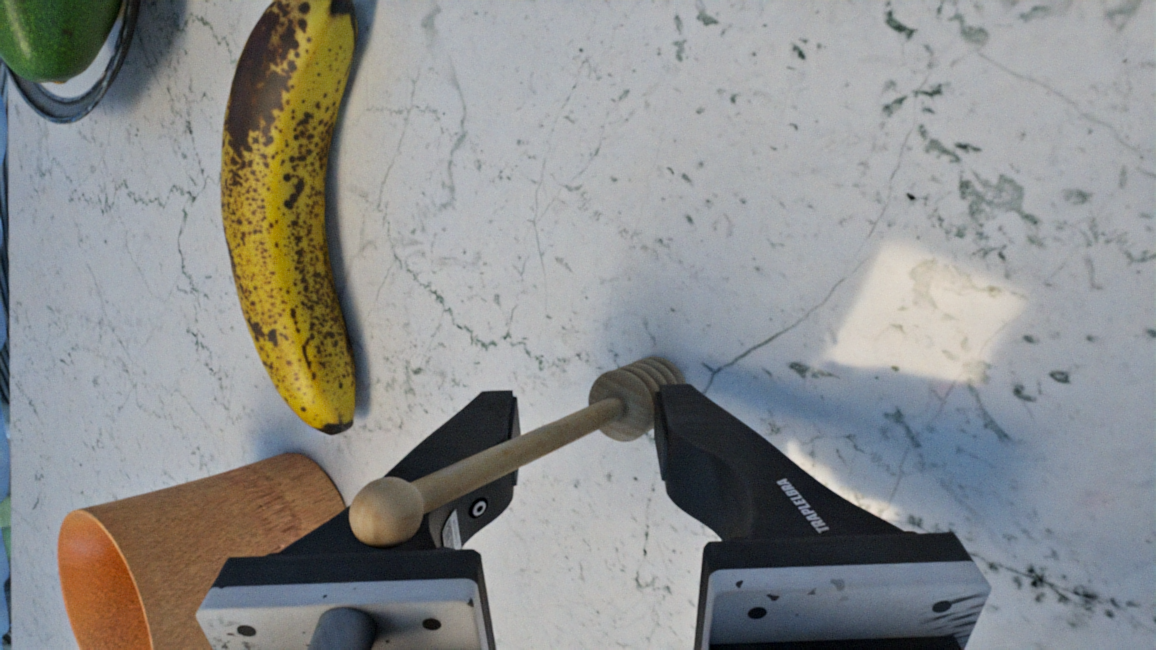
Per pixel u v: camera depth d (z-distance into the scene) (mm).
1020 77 140
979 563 158
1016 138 142
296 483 289
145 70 339
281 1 229
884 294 161
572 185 206
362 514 108
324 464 302
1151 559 140
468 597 99
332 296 269
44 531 534
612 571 220
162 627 227
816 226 167
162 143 341
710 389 190
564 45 200
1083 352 141
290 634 102
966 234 149
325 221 276
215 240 326
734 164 177
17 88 363
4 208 1036
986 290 149
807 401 175
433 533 131
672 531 204
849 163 161
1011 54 140
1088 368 141
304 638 102
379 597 99
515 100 213
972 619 103
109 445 436
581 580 228
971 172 147
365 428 282
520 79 211
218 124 310
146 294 375
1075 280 140
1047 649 153
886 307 161
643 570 212
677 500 158
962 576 99
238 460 345
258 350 258
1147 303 134
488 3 214
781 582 99
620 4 188
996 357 150
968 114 146
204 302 341
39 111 352
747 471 137
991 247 147
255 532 263
